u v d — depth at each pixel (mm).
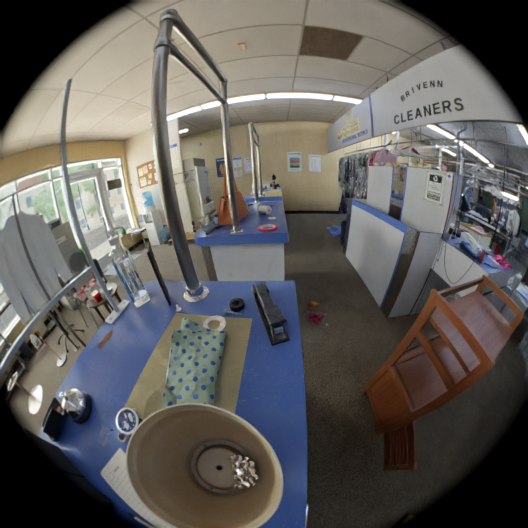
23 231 323
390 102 1115
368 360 1039
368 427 606
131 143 2648
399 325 1256
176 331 308
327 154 4129
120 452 87
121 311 394
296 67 1245
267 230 908
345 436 598
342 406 781
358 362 1045
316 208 4994
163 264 2684
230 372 265
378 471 316
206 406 133
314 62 1085
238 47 792
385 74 926
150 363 266
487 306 345
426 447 296
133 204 3439
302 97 2211
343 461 455
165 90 202
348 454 487
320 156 4183
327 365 1074
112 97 903
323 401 839
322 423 707
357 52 695
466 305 410
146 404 187
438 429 354
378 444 481
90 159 1866
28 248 387
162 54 133
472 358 222
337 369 1031
